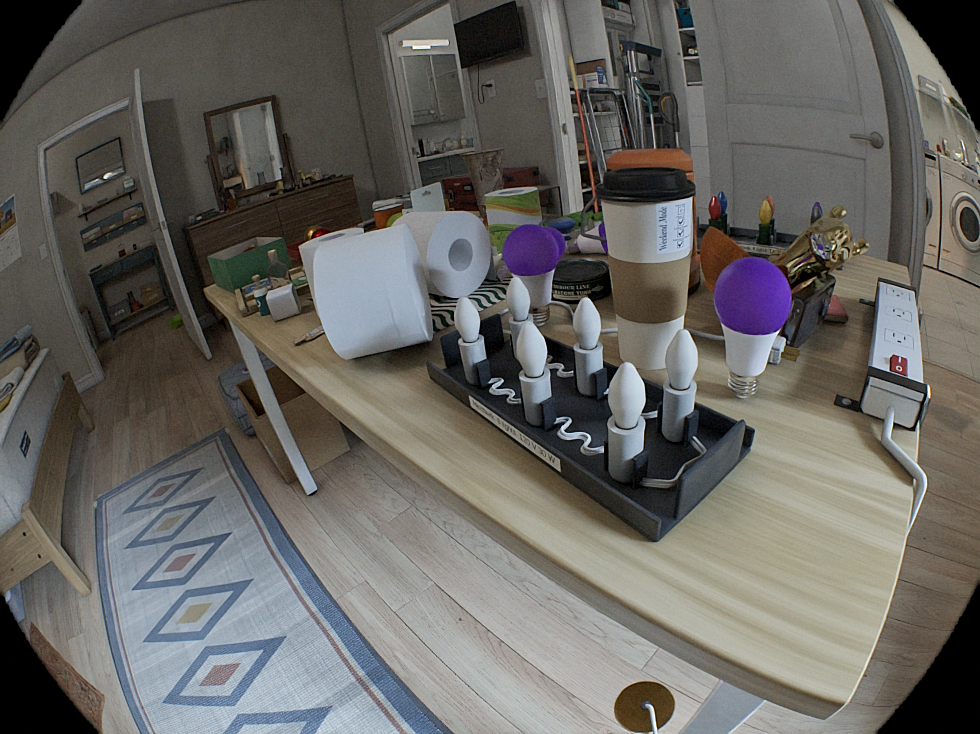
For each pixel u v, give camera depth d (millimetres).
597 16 2411
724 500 243
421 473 323
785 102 1361
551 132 2434
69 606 872
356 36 3287
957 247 1929
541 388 316
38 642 579
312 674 814
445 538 1172
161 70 2390
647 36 2782
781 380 336
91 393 2563
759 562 198
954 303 1732
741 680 153
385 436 362
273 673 810
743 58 1405
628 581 211
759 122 1502
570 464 273
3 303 1895
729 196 1794
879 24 800
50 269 2225
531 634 877
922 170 1044
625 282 357
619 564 221
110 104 2182
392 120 3435
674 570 210
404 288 423
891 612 603
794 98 1314
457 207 2651
